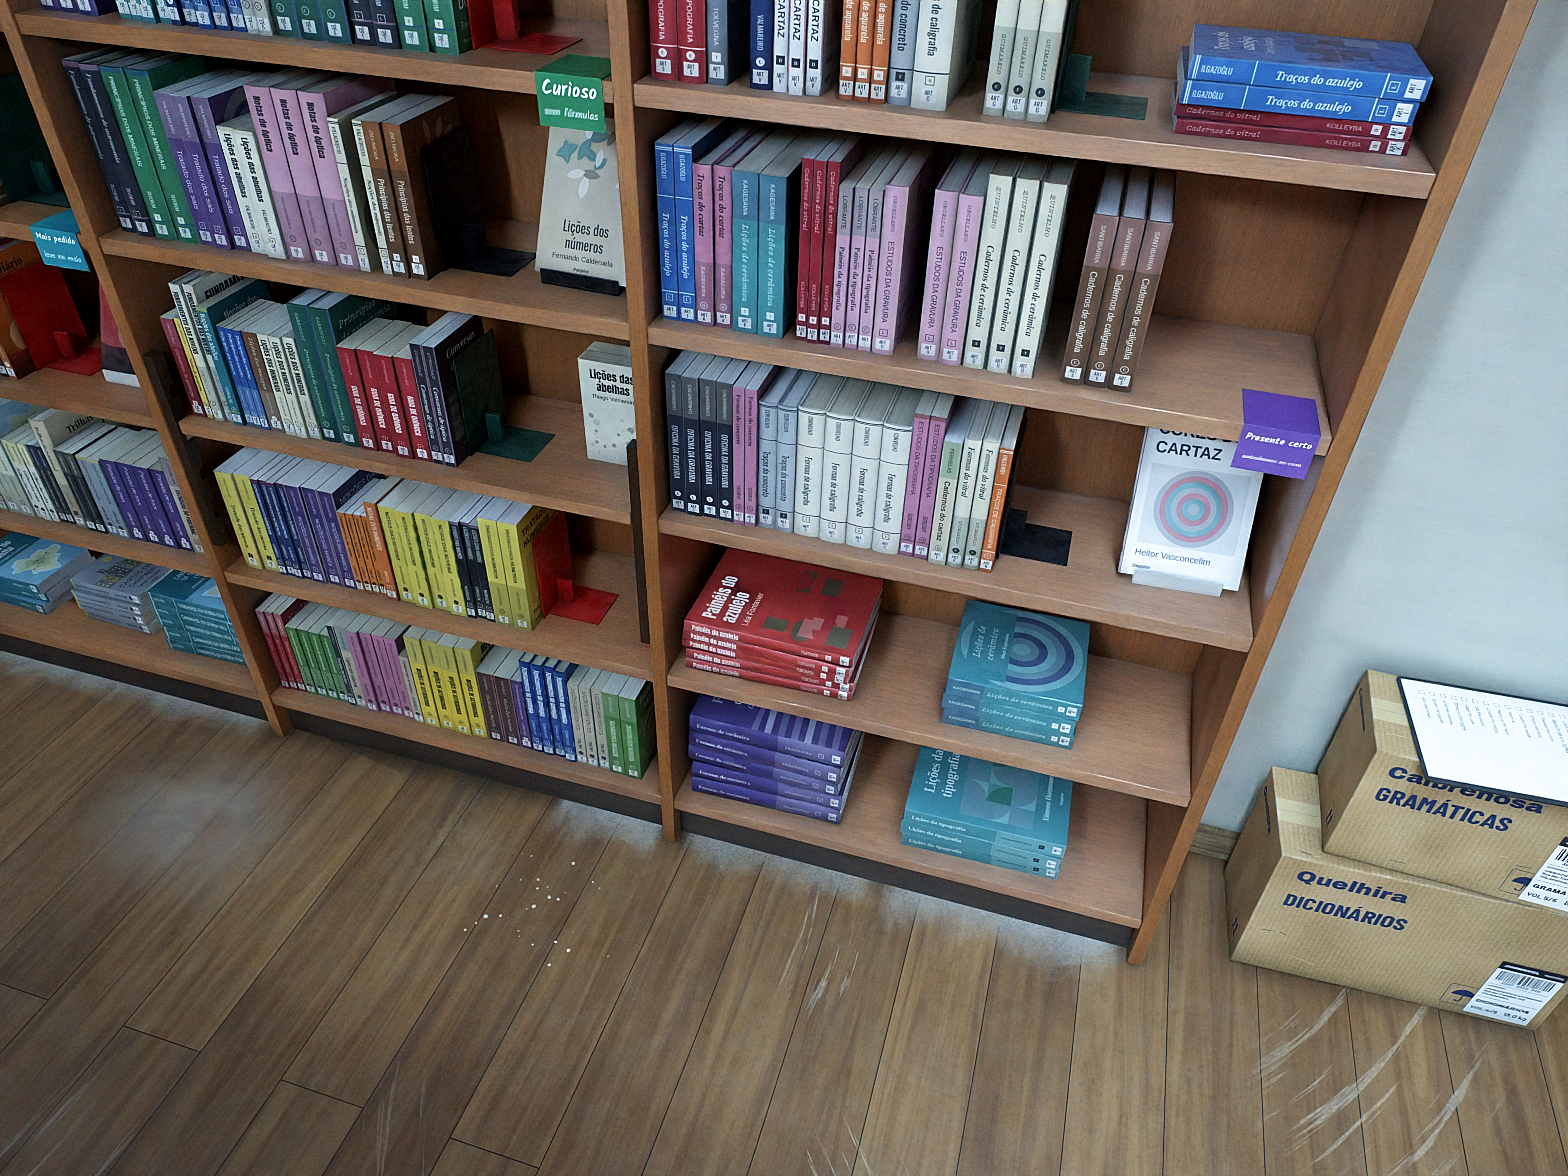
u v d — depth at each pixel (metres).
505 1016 1.811
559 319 1.467
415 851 2.066
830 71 1.245
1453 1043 1.822
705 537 1.623
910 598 1.943
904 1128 1.686
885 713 1.772
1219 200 1.404
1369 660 1.761
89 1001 1.810
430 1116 1.679
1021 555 1.580
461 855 2.062
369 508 1.835
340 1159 1.625
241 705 2.311
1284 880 1.779
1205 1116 1.714
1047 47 1.127
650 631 1.772
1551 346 1.405
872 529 1.566
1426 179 1.075
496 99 1.607
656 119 1.330
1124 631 1.851
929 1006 1.847
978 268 1.292
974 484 1.468
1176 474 1.500
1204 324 1.490
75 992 1.822
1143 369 1.379
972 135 1.174
